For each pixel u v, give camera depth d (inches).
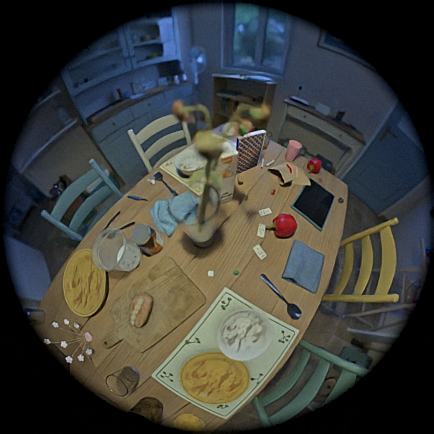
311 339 31.30
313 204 20.68
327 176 24.88
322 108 40.04
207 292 15.29
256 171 24.47
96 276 14.86
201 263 16.97
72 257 15.22
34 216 54.74
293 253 16.70
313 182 23.10
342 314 33.82
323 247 17.54
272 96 51.91
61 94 21.42
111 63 28.12
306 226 19.23
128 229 19.08
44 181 33.46
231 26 31.72
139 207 20.93
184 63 53.21
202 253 17.58
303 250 16.59
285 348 11.38
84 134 40.84
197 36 39.96
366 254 17.55
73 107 29.23
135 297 12.80
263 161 25.51
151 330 12.20
